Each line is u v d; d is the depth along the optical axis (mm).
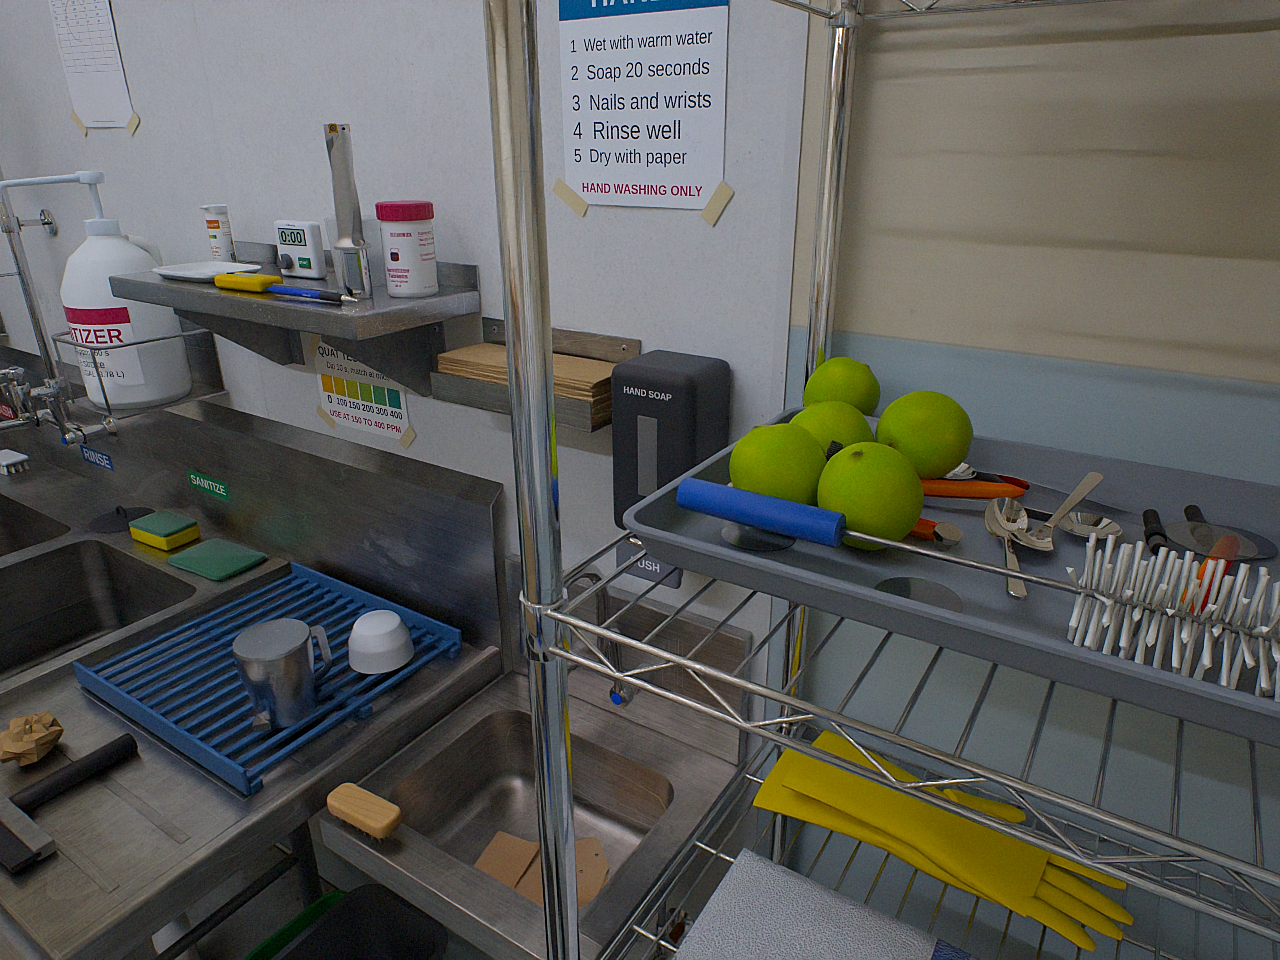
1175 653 394
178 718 1058
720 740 1040
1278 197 597
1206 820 768
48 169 1539
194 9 1171
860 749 390
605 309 950
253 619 1288
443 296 998
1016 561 502
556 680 503
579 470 1053
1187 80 604
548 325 426
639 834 1082
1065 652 390
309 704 1061
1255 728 364
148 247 1350
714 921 712
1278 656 363
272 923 1801
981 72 673
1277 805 730
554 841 550
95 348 1258
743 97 784
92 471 1794
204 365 1456
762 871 761
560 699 510
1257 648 439
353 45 1030
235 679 1170
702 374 829
